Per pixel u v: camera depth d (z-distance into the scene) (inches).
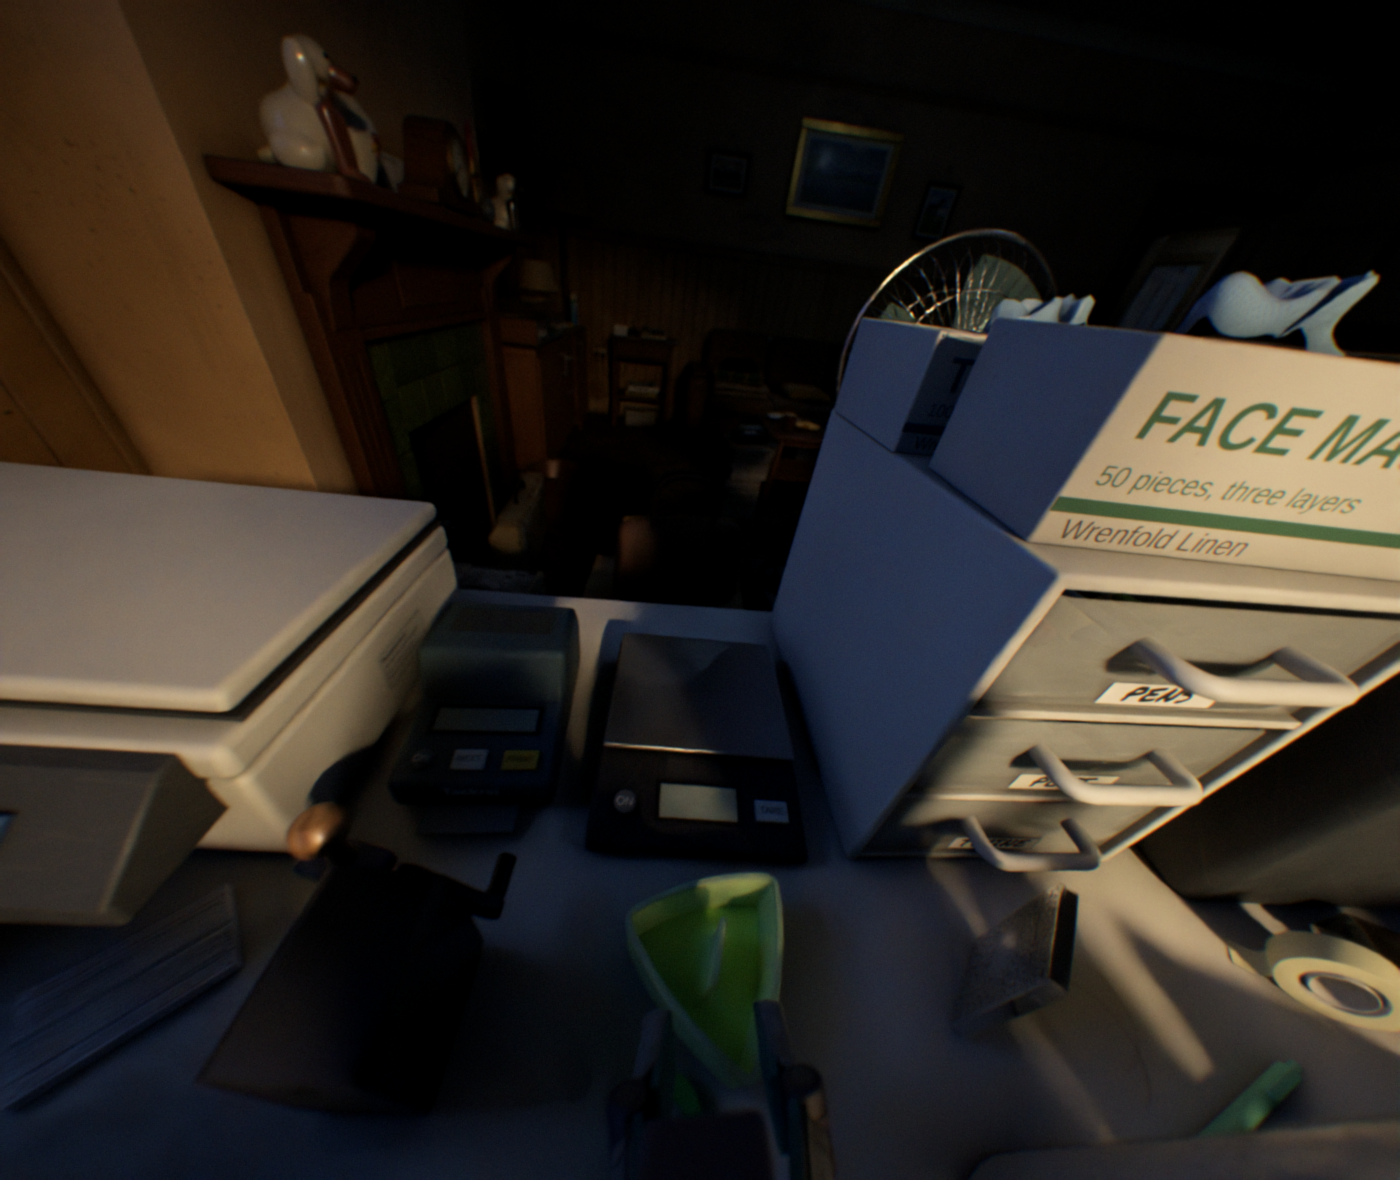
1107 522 7.69
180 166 26.30
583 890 12.02
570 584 73.39
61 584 11.19
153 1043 8.97
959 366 10.91
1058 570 7.22
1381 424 6.66
